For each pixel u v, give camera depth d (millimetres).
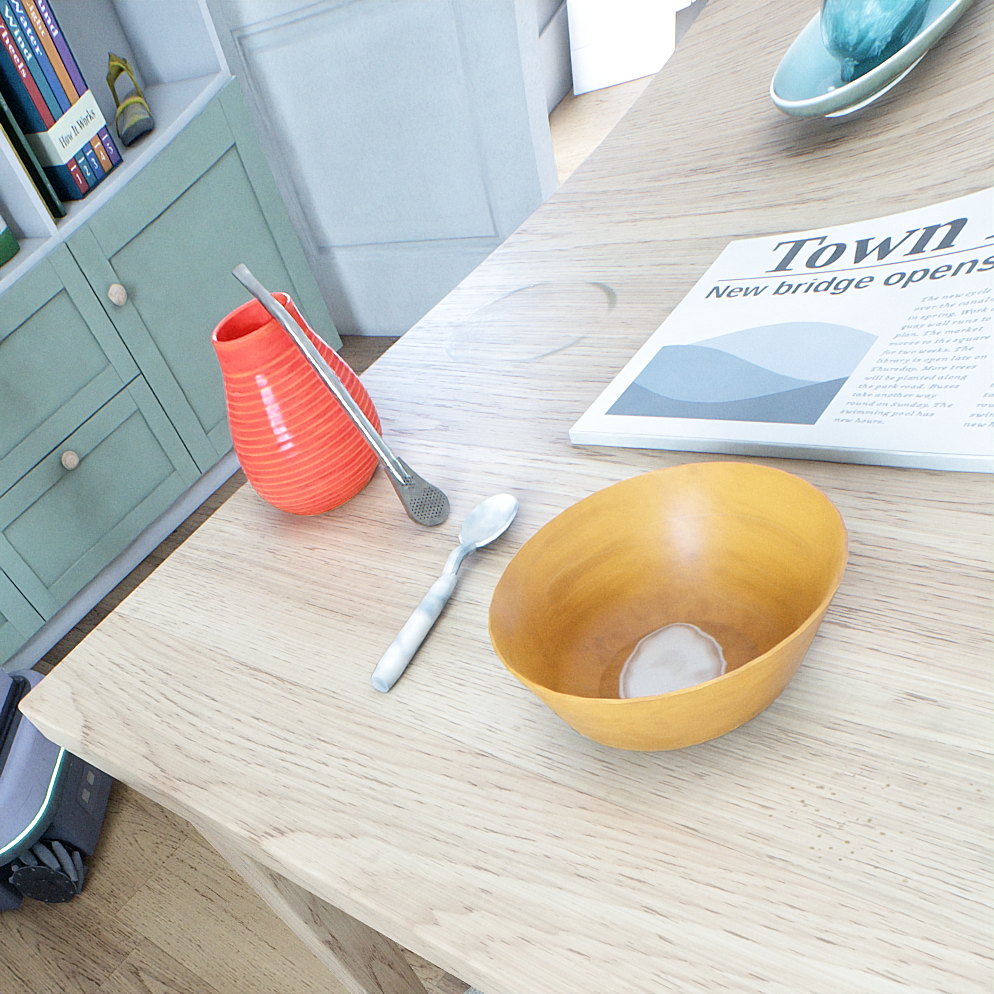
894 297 490
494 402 595
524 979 360
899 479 430
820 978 318
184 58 1979
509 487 538
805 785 361
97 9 2017
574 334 607
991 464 408
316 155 2138
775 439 464
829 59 638
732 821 364
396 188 2064
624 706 336
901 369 458
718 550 406
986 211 495
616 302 610
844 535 337
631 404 525
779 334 511
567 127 2770
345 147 2072
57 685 604
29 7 1757
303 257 2168
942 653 370
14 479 1937
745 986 326
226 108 1938
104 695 577
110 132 2043
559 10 2779
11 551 1995
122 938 1593
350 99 1984
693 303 560
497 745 432
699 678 400
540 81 1754
